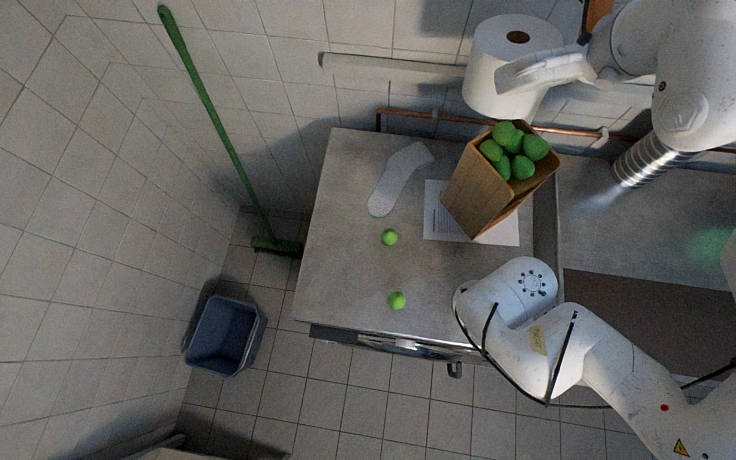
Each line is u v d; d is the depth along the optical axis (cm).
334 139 103.0
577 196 95.2
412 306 86.2
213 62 94.9
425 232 92.5
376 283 88.3
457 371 111.8
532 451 158.2
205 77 101.2
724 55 26.7
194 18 81.9
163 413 153.5
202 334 158.5
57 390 99.4
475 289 58.4
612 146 102.1
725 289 86.0
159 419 151.1
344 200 96.3
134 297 125.3
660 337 82.5
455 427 162.1
